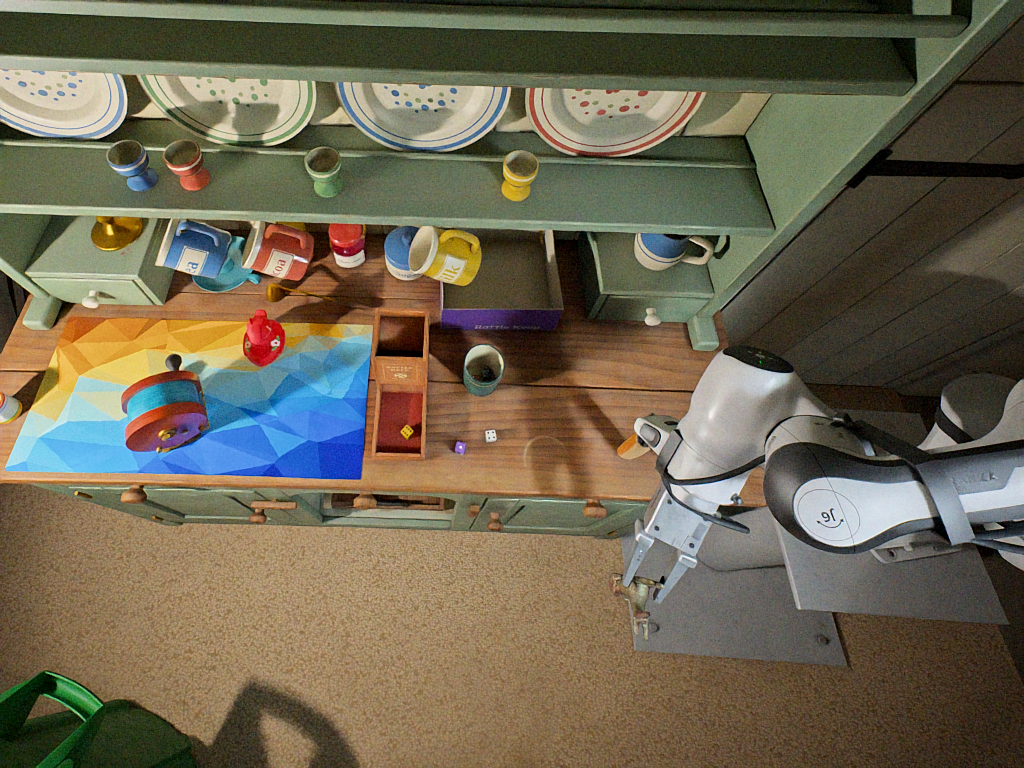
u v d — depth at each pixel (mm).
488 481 938
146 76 810
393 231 1122
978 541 529
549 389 1022
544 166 883
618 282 1007
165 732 1374
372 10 543
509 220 828
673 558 763
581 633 1544
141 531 1663
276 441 967
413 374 926
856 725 1456
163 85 822
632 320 1091
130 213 839
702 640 1531
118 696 1467
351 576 1606
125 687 1476
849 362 1746
